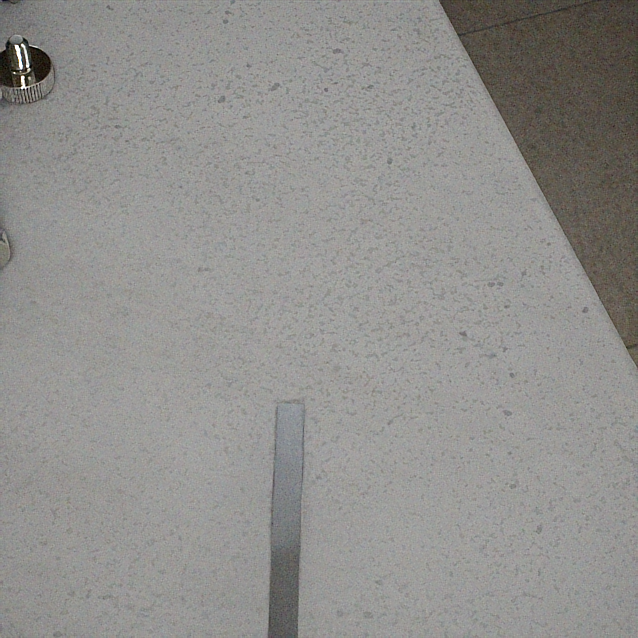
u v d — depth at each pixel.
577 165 1.406
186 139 0.466
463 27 1.493
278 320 0.432
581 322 0.432
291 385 0.421
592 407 0.418
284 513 0.394
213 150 0.464
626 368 0.424
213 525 0.400
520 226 0.449
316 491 0.405
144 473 0.408
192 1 0.495
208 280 0.439
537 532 0.399
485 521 0.400
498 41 1.484
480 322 0.432
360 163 0.461
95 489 0.405
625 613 0.387
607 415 0.416
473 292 0.437
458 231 0.448
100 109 0.472
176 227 0.449
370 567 0.394
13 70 0.470
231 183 0.457
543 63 1.469
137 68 0.481
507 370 0.424
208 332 0.430
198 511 0.402
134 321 0.432
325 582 0.392
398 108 0.472
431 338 0.429
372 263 0.442
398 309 0.434
